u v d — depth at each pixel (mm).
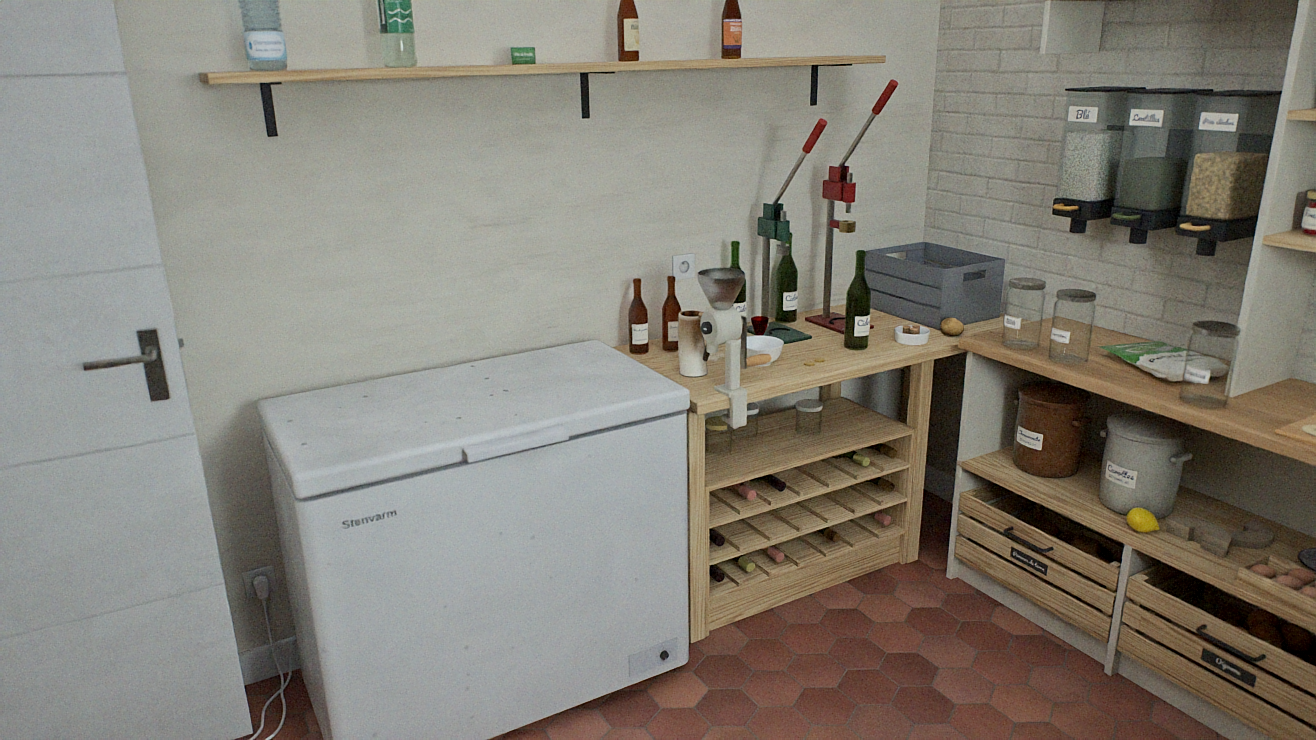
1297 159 2146
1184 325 2644
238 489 2454
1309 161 2174
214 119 2193
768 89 2939
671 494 2394
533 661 2319
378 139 2391
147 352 2012
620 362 2537
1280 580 2160
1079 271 2906
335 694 2074
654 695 2526
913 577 3061
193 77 2149
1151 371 2413
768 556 2952
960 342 2787
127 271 1978
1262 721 2214
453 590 2150
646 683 2575
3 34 1771
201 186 2218
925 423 2995
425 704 2196
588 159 2697
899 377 3593
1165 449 2460
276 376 2424
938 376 3509
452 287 2597
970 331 2989
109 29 1846
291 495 1964
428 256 2539
